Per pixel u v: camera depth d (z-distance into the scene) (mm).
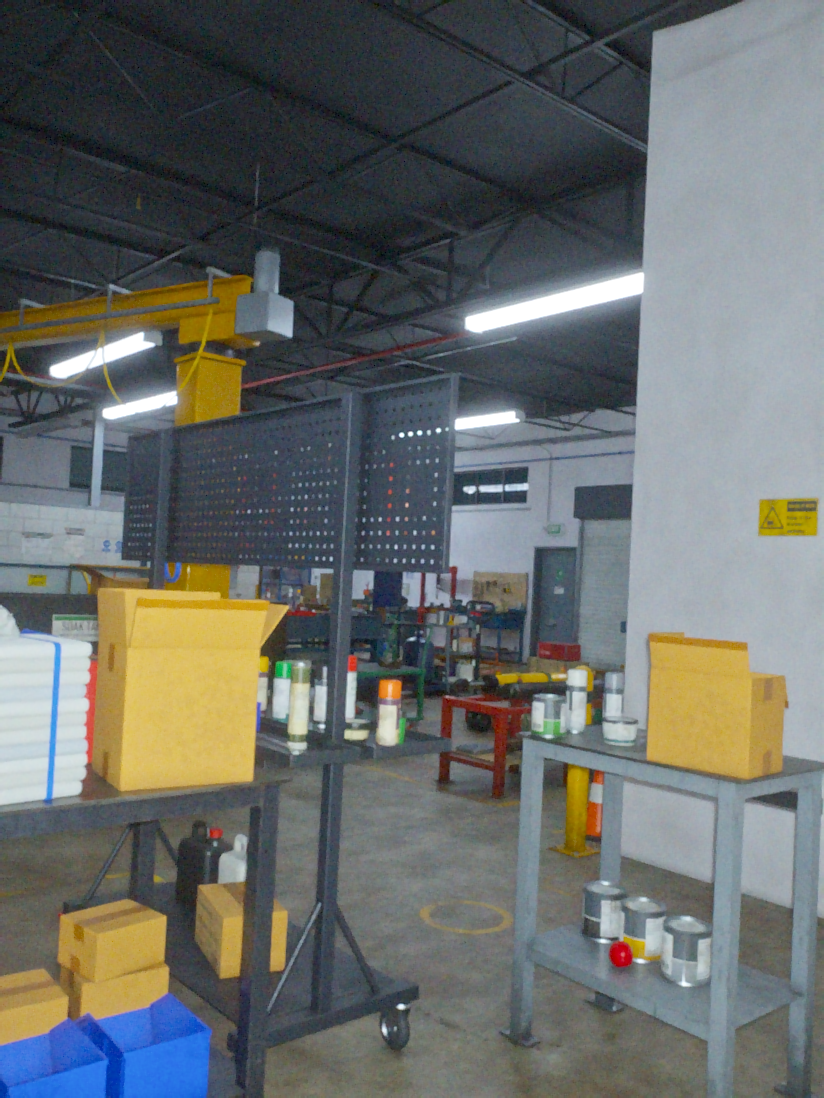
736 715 2504
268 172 7267
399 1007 2867
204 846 3447
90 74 5970
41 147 7115
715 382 4865
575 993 3370
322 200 7755
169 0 5162
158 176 7476
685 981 2751
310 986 2842
